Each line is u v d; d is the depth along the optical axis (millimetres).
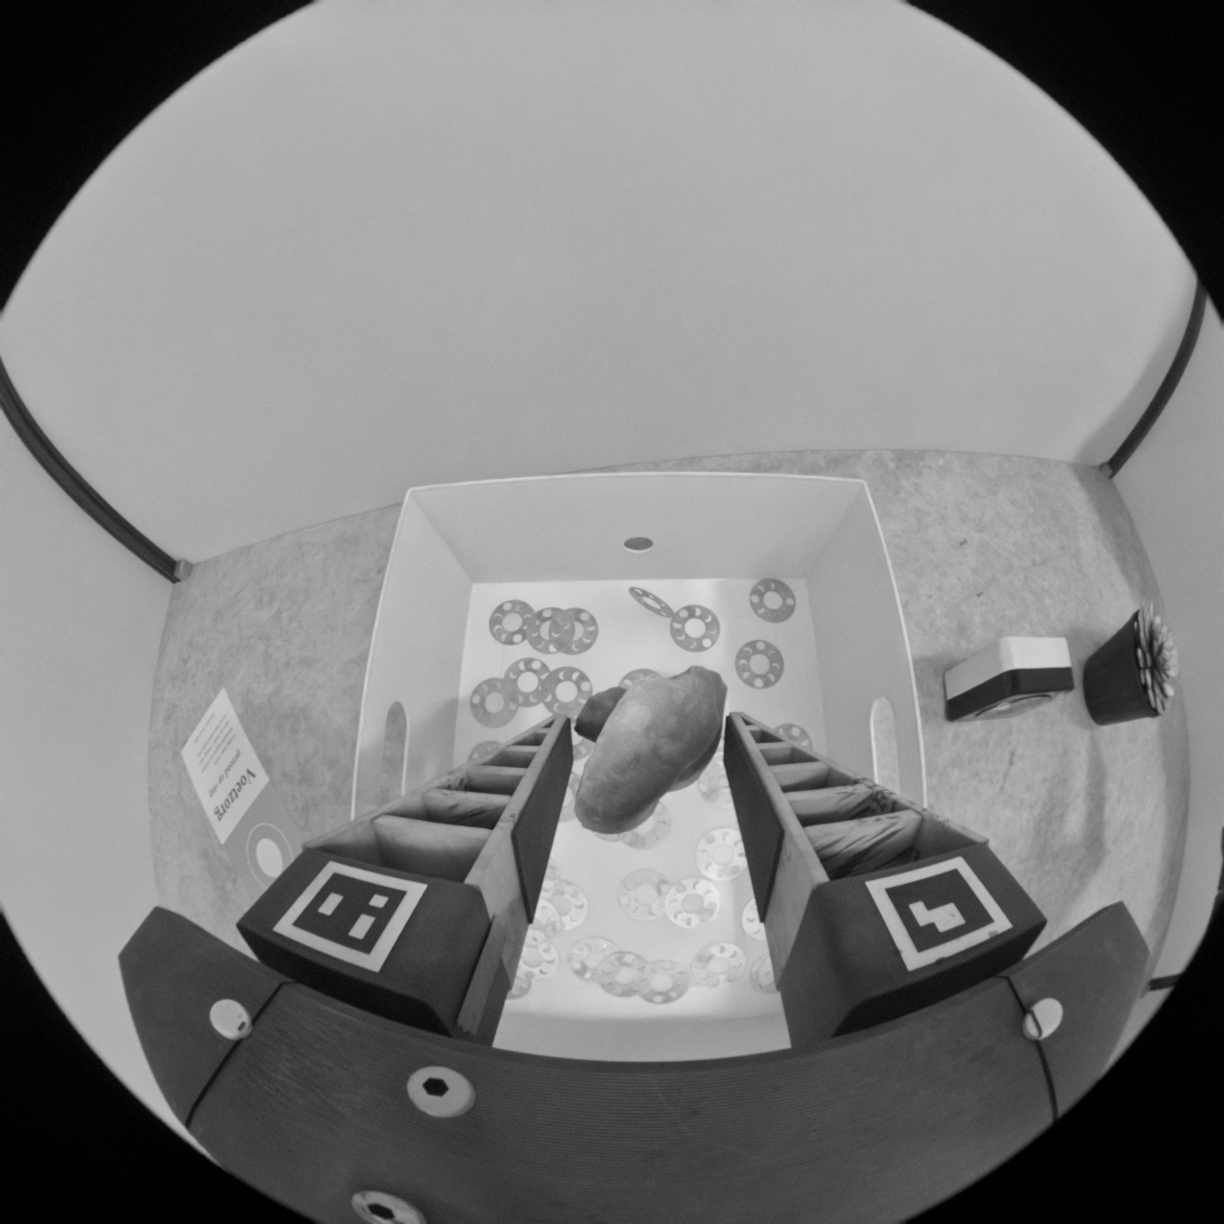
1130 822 199
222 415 243
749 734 113
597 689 311
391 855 73
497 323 246
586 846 271
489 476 380
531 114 121
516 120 123
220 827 277
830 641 286
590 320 254
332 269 179
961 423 344
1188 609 222
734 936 239
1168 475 231
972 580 327
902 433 364
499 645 329
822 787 91
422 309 225
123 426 197
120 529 279
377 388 272
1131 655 196
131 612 310
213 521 344
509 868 71
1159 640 170
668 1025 213
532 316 246
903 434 365
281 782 296
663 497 252
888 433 365
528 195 169
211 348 188
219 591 375
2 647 94
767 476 231
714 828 270
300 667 335
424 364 264
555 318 250
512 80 97
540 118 124
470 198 164
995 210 128
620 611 333
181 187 65
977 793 258
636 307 248
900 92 71
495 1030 51
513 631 331
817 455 385
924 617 318
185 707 325
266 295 175
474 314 237
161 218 75
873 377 303
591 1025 215
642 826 274
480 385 290
